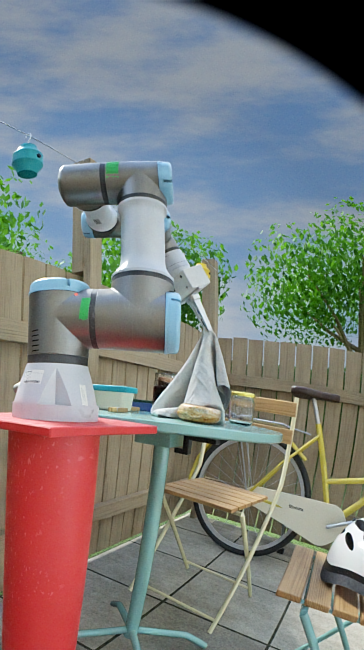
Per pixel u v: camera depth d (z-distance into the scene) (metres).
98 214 0.539
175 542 1.997
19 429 0.465
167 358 1.748
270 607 1.324
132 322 0.446
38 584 0.579
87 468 0.537
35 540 0.560
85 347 0.508
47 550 0.560
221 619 1.270
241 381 2.027
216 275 1.915
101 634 1.100
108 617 1.311
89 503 0.564
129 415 0.749
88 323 0.469
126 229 0.433
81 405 0.506
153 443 0.884
